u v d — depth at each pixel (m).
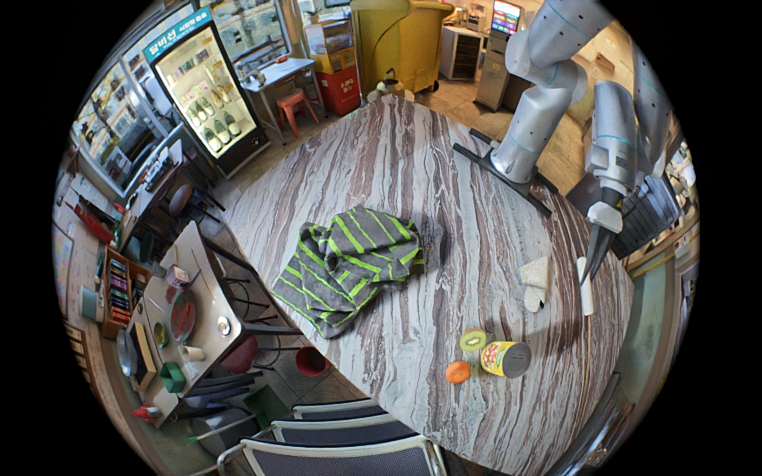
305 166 0.643
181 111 0.914
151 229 0.984
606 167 0.165
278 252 0.521
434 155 0.628
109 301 0.446
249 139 1.679
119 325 0.419
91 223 0.419
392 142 0.663
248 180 1.754
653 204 0.307
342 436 0.587
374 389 0.371
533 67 0.240
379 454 0.378
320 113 2.119
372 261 0.459
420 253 0.485
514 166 0.509
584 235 0.472
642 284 0.499
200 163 1.553
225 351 0.493
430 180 0.585
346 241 0.451
